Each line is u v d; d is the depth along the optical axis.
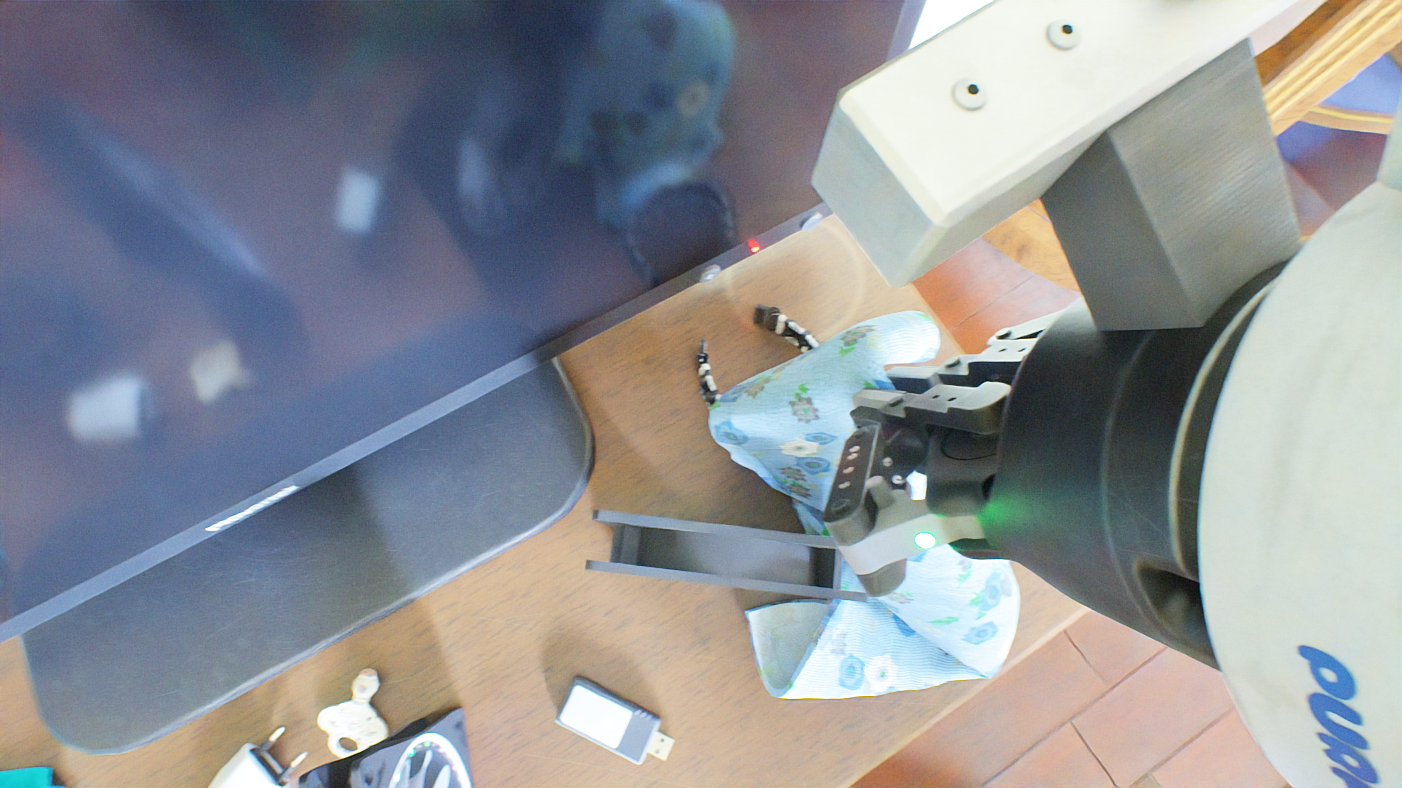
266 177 0.181
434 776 0.367
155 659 0.389
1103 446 0.117
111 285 0.186
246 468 0.317
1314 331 0.078
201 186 0.173
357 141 0.185
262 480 0.336
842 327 0.446
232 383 0.253
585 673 0.397
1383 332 0.071
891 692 0.393
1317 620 0.073
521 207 0.248
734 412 0.322
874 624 0.390
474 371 0.348
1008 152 0.095
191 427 0.265
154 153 0.159
